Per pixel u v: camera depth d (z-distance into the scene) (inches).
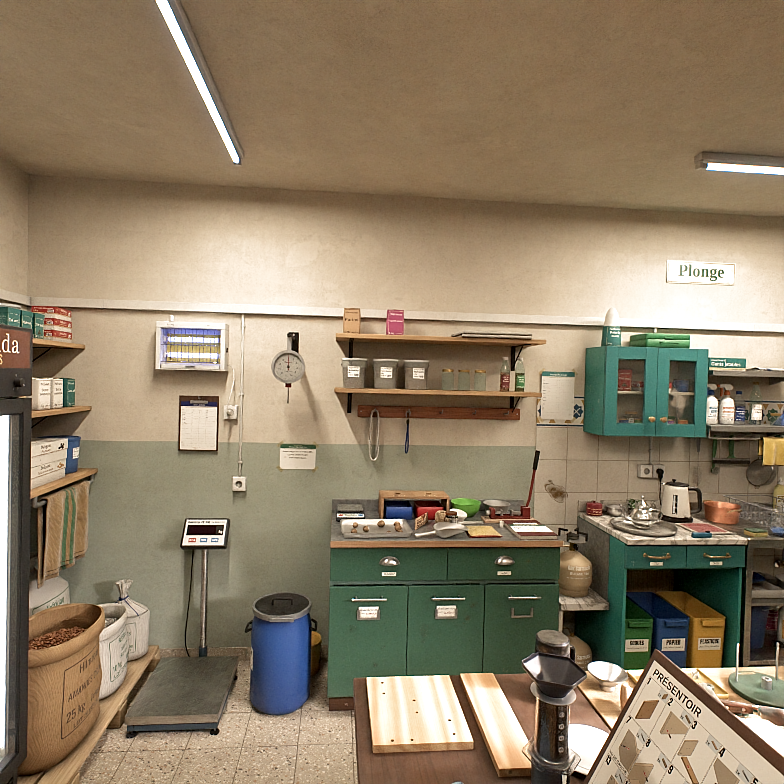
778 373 124.36
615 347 119.79
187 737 97.36
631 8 60.93
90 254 119.39
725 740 34.14
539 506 129.72
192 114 88.48
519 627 106.74
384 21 64.22
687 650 115.31
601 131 90.86
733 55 69.14
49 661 81.86
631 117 85.86
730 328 131.94
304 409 124.34
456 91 79.45
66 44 70.37
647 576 131.90
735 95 78.64
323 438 124.87
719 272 132.67
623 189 117.67
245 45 69.61
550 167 106.62
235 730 99.63
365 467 125.90
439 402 127.17
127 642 108.21
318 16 63.62
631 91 78.24
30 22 66.10
